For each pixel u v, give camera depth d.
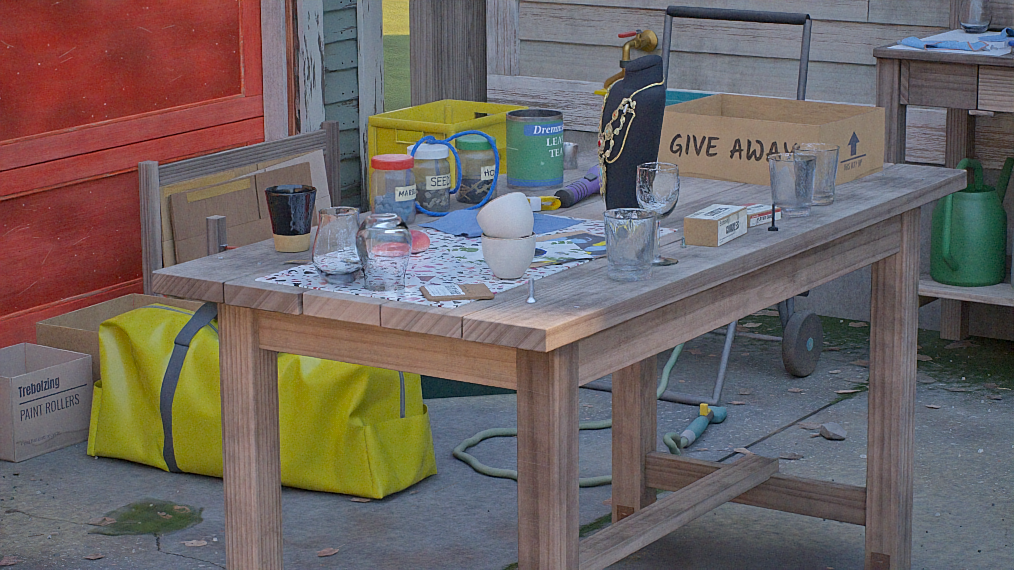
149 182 6.361
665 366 6.139
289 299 3.822
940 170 4.796
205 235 6.518
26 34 6.373
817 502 4.943
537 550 3.780
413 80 7.395
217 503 5.440
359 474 5.437
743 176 4.680
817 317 6.449
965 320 6.810
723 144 4.691
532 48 7.499
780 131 4.617
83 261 6.645
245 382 4.034
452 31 7.525
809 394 6.279
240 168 6.670
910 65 6.252
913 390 4.823
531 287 3.729
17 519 5.342
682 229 4.262
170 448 5.608
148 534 5.236
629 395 5.113
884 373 4.788
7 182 6.358
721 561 5.041
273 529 4.117
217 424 5.519
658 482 5.138
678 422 6.039
